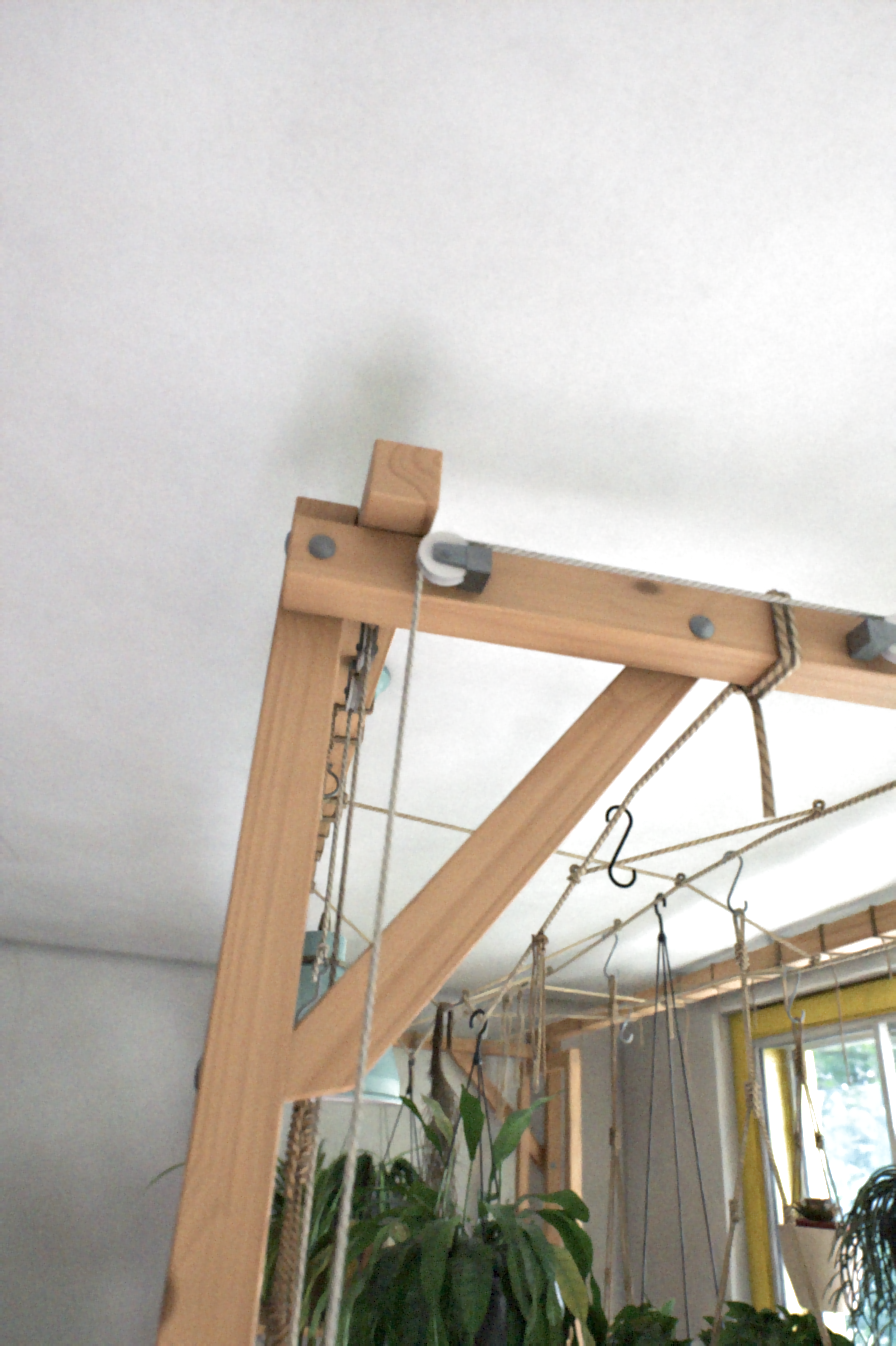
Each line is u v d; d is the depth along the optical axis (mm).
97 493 820
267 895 500
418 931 510
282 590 589
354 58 477
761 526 797
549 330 626
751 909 1924
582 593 582
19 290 625
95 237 584
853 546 813
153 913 2362
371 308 620
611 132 502
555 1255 1000
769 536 809
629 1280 1201
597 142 508
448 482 775
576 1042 3099
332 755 907
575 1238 1177
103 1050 2795
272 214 561
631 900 1921
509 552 563
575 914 2058
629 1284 1200
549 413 695
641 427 701
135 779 1475
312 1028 475
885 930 1390
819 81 471
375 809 1034
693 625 586
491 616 571
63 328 652
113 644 1072
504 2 449
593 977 2726
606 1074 3070
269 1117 451
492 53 470
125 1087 2762
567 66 473
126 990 2886
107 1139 2691
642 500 778
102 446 763
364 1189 1100
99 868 1995
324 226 566
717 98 482
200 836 1727
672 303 599
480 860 536
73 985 2861
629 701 607
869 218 536
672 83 477
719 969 1866
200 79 492
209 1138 441
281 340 650
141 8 462
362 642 655
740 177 520
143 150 530
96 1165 2656
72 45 480
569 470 751
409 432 724
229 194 551
